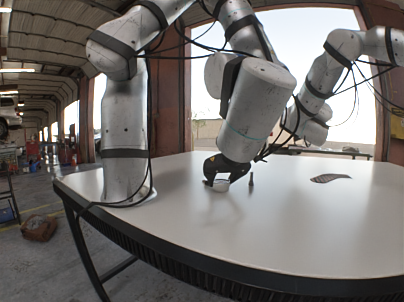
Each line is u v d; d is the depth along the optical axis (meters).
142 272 1.045
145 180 0.371
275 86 0.201
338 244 0.178
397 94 1.222
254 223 0.283
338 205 0.304
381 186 0.362
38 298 0.508
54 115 9.024
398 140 1.334
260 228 0.264
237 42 0.331
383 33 0.157
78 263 0.994
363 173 0.558
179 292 0.880
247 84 0.223
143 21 0.266
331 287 0.112
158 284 0.941
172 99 3.406
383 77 1.289
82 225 1.595
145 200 0.381
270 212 0.321
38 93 6.392
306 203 0.344
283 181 0.540
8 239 0.903
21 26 1.600
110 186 0.357
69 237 1.314
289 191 0.437
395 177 0.423
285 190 0.448
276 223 0.274
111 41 0.248
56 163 5.904
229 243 0.229
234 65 0.243
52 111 9.356
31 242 1.032
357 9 1.225
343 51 0.260
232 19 0.317
